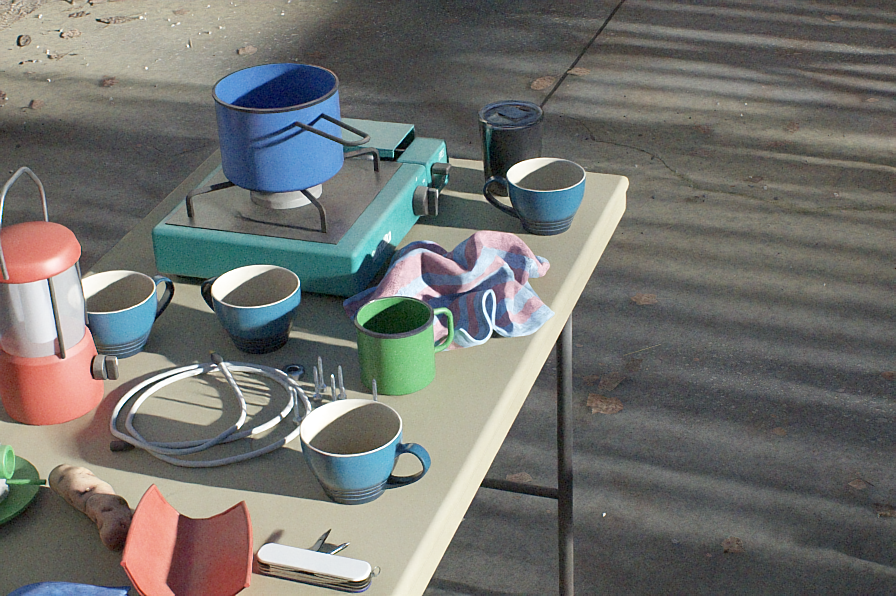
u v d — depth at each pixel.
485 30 4.824
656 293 3.435
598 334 3.301
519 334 1.888
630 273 3.514
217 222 2.014
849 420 3.001
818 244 3.592
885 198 3.771
